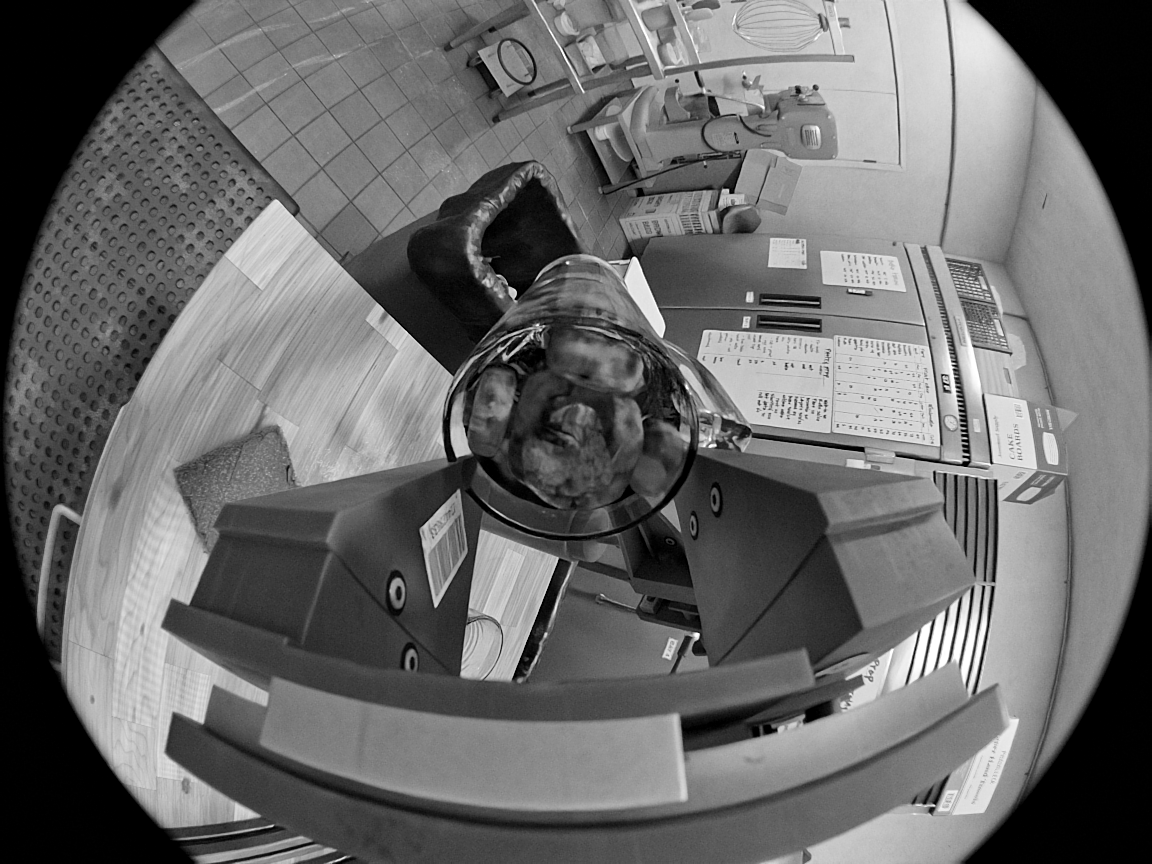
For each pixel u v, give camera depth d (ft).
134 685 0.374
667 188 8.149
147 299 1.708
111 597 0.382
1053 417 2.726
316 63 2.254
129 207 1.296
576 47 3.252
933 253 4.802
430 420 1.245
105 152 0.852
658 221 7.704
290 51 1.940
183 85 1.201
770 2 4.405
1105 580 1.967
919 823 2.595
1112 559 1.914
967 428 3.545
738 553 0.242
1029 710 2.487
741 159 6.759
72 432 1.225
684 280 6.882
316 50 2.168
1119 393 2.160
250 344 0.714
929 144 5.446
